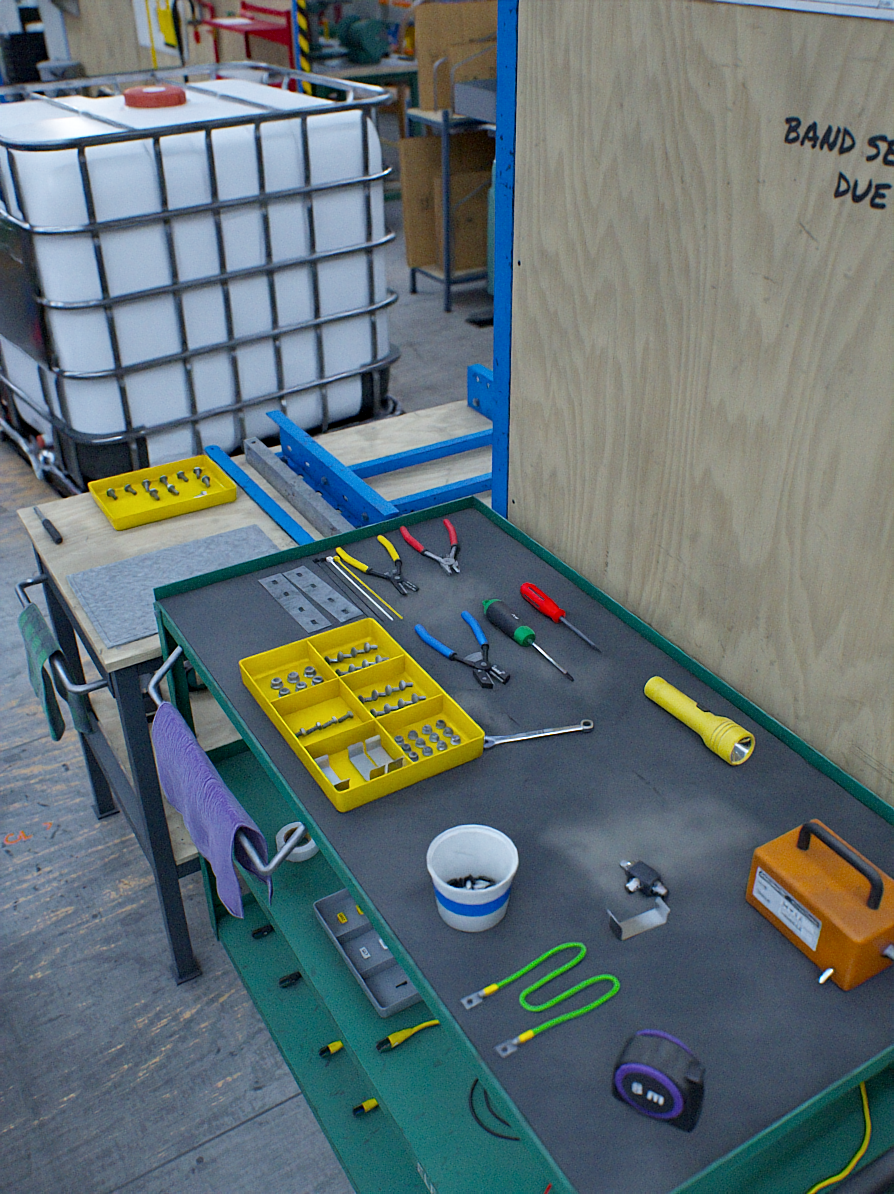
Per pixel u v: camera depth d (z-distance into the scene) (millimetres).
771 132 1194
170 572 1925
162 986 2127
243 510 2121
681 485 1492
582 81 1432
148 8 7340
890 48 1046
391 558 1766
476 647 1560
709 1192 1260
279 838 1705
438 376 4702
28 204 3117
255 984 1930
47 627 1919
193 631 1600
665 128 1328
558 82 1473
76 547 2009
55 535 2019
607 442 1608
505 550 1784
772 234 1233
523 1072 1006
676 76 1289
